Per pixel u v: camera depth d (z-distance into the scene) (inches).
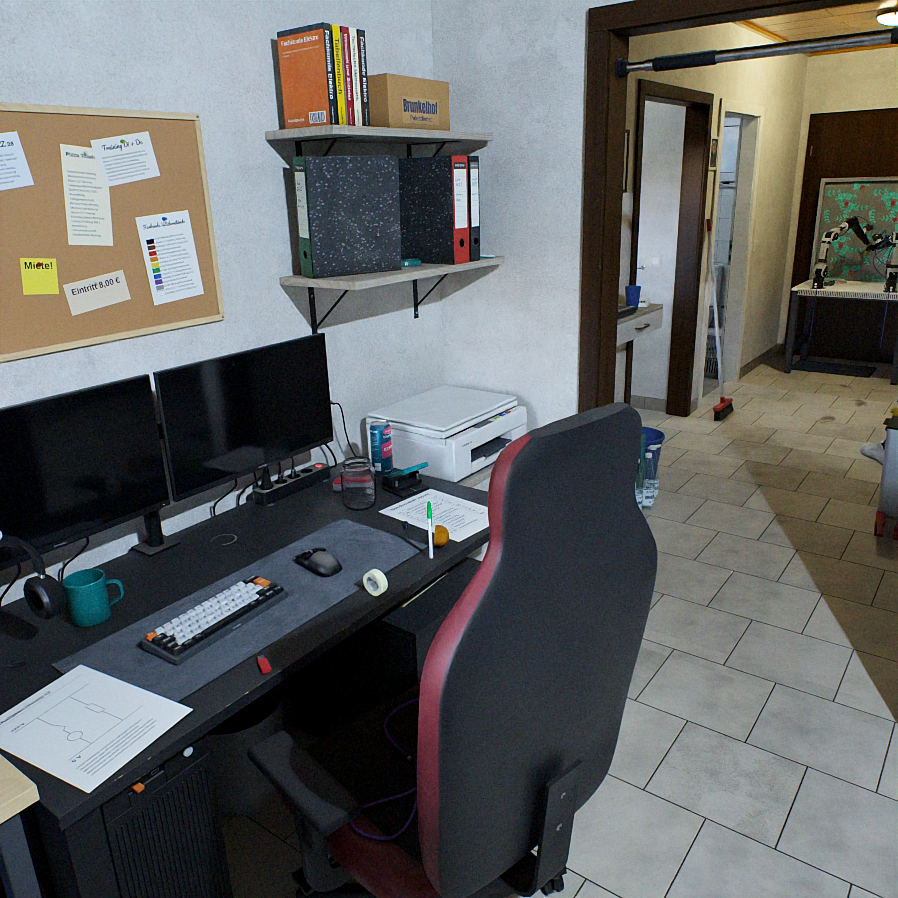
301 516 82.26
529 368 105.55
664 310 205.76
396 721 65.59
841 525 141.78
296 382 82.10
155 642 57.98
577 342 99.99
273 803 82.11
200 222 76.71
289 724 94.12
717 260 282.21
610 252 95.83
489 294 106.09
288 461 92.38
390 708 67.37
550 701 44.69
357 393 100.28
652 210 200.20
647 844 75.50
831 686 97.68
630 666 51.51
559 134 93.54
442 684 38.46
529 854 54.88
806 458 175.38
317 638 59.91
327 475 92.45
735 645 106.95
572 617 43.31
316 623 61.98
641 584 48.24
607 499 42.18
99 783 45.81
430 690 39.22
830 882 70.82
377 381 103.10
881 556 129.96
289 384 81.33
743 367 246.05
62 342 67.56
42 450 61.22
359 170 82.75
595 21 86.64
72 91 64.95
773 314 266.79
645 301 155.16
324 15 85.34
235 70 77.37
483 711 40.60
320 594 66.14
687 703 95.45
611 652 48.05
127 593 67.63
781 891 70.10
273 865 74.58
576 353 100.53
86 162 66.55
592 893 70.53
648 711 94.26
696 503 153.39
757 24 195.18
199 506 82.89
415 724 65.14
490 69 96.61
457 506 83.38
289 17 81.59
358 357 99.27
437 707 39.01
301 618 62.55
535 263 100.45
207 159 76.50
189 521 82.16
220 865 58.85
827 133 249.05
